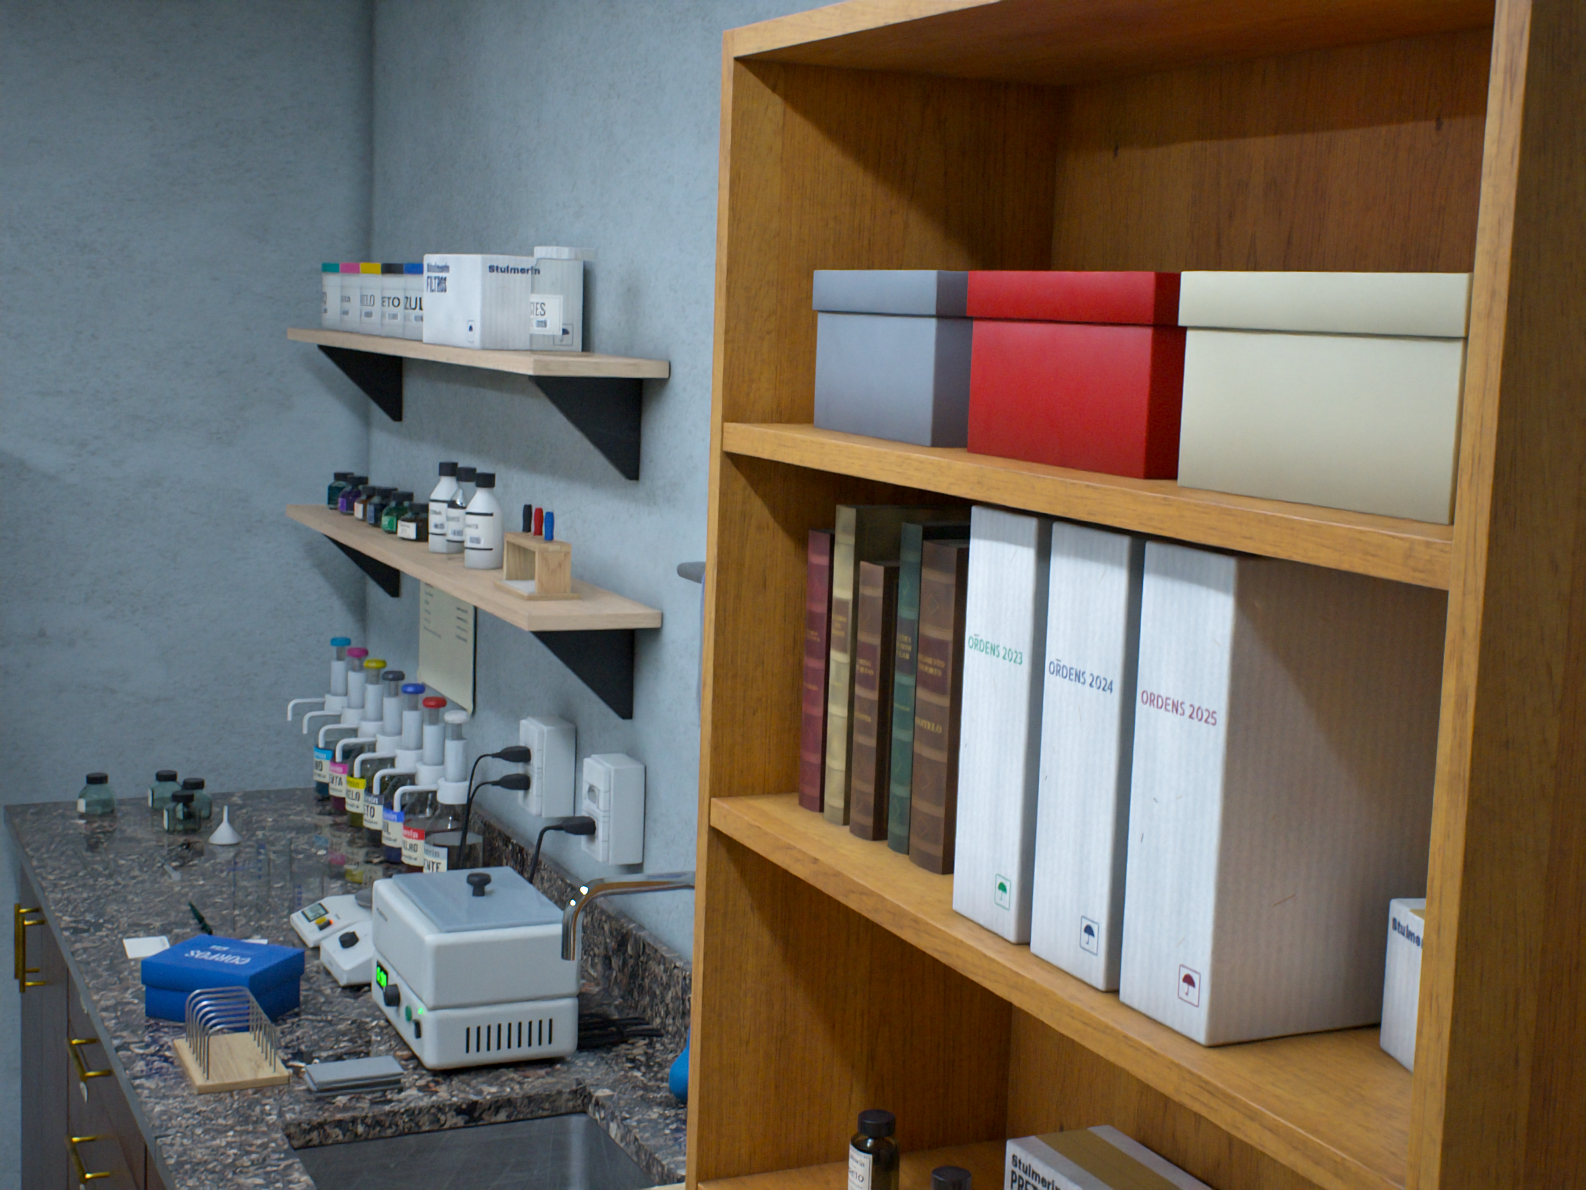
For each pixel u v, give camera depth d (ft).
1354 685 4.023
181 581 12.732
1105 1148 5.573
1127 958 4.198
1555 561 3.235
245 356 12.713
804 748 5.748
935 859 5.140
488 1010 8.185
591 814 9.089
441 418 11.643
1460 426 3.499
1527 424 3.179
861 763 5.439
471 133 11.044
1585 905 3.350
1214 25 4.634
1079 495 4.168
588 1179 8.137
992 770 4.650
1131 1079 5.775
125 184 12.319
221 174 12.526
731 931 5.915
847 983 6.086
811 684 5.702
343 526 11.462
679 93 8.549
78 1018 10.004
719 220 5.687
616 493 9.274
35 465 12.318
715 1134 5.977
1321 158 5.000
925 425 5.016
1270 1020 4.041
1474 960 3.272
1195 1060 3.923
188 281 12.528
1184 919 4.031
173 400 12.579
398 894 8.625
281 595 12.981
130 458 12.524
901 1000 6.165
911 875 5.118
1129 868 4.185
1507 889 3.281
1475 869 3.250
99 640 12.586
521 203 10.346
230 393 12.706
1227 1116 3.785
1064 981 4.354
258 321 12.718
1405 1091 3.809
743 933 5.931
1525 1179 3.372
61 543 12.430
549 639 8.947
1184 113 5.474
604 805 8.970
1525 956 3.313
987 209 5.948
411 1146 7.899
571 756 9.787
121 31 12.207
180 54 12.350
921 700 5.176
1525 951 3.312
